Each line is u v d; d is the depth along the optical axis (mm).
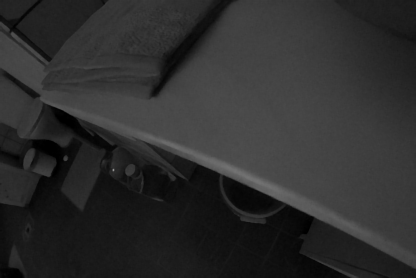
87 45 111
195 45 97
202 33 99
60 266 1077
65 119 1582
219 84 81
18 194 1273
